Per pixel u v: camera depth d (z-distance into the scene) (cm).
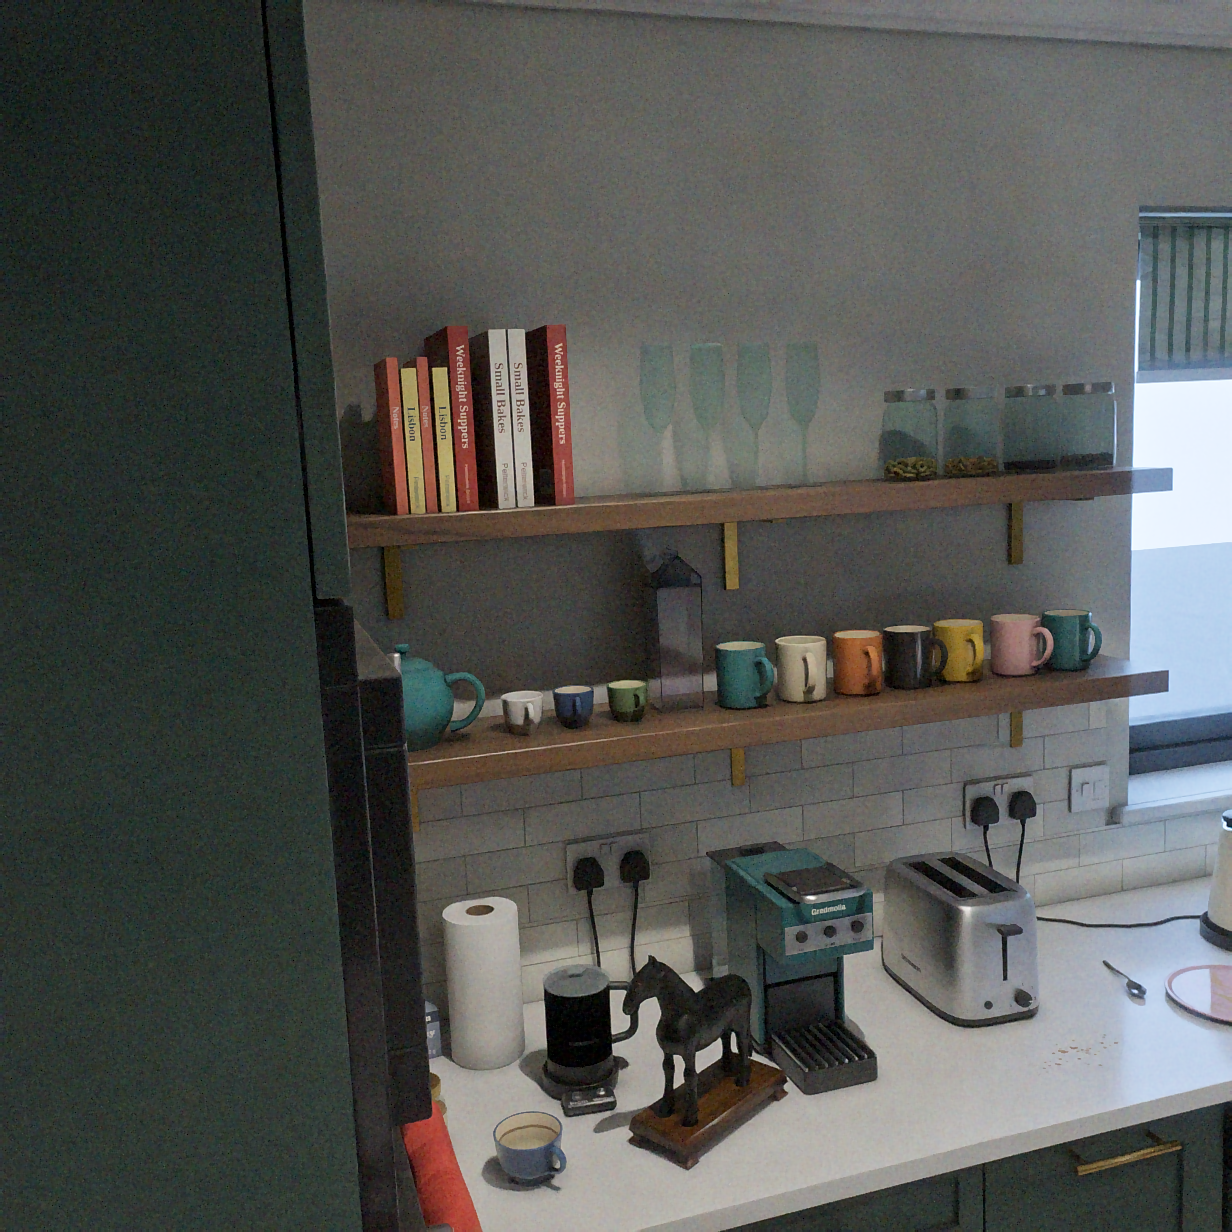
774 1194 149.3
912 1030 187.6
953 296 211.6
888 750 218.0
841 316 205.4
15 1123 60.9
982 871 199.9
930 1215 163.0
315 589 62.6
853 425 208.7
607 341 193.2
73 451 57.9
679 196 194.0
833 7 196.1
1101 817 234.8
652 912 207.3
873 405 209.4
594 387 193.5
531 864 199.3
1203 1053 177.8
